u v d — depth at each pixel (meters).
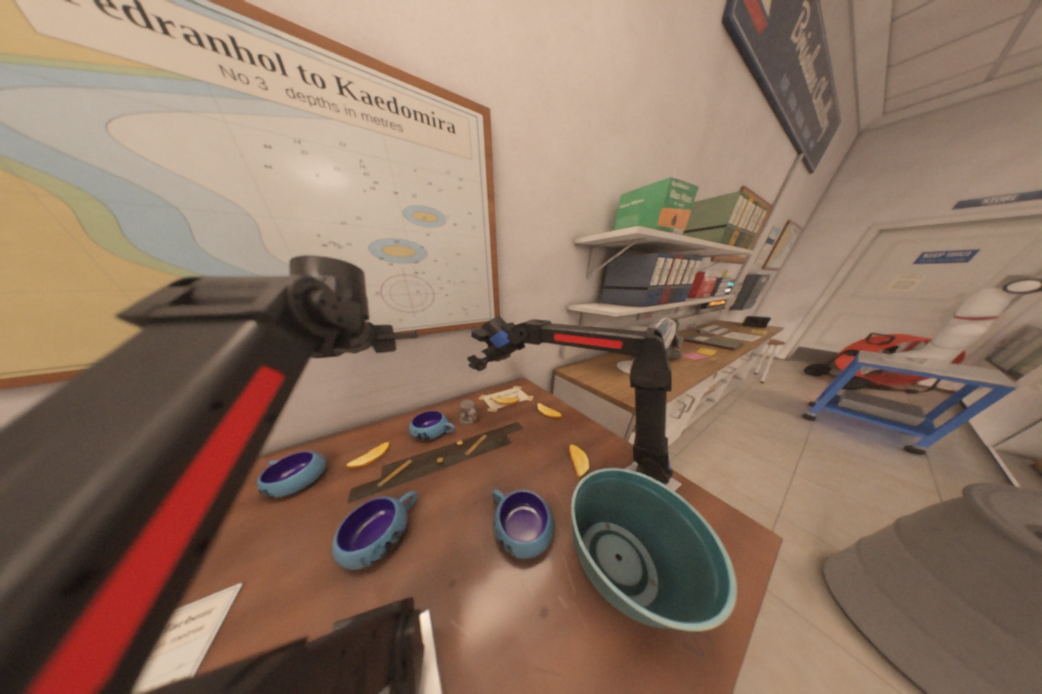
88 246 0.318
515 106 0.542
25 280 0.304
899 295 2.255
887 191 2.109
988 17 1.244
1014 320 1.834
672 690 0.236
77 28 0.259
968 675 0.528
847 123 1.861
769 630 0.709
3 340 0.314
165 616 0.067
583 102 0.625
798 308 2.756
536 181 0.649
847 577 0.742
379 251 0.502
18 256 0.295
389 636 0.193
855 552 0.748
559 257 0.816
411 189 0.486
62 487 0.060
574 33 0.543
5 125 0.260
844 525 1.005
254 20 0.313
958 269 1.998
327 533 0.385
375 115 0.412
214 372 0.092
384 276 0.528
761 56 0.911
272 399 0.113
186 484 0.076
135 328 0.369
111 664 0.057
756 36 0.848
